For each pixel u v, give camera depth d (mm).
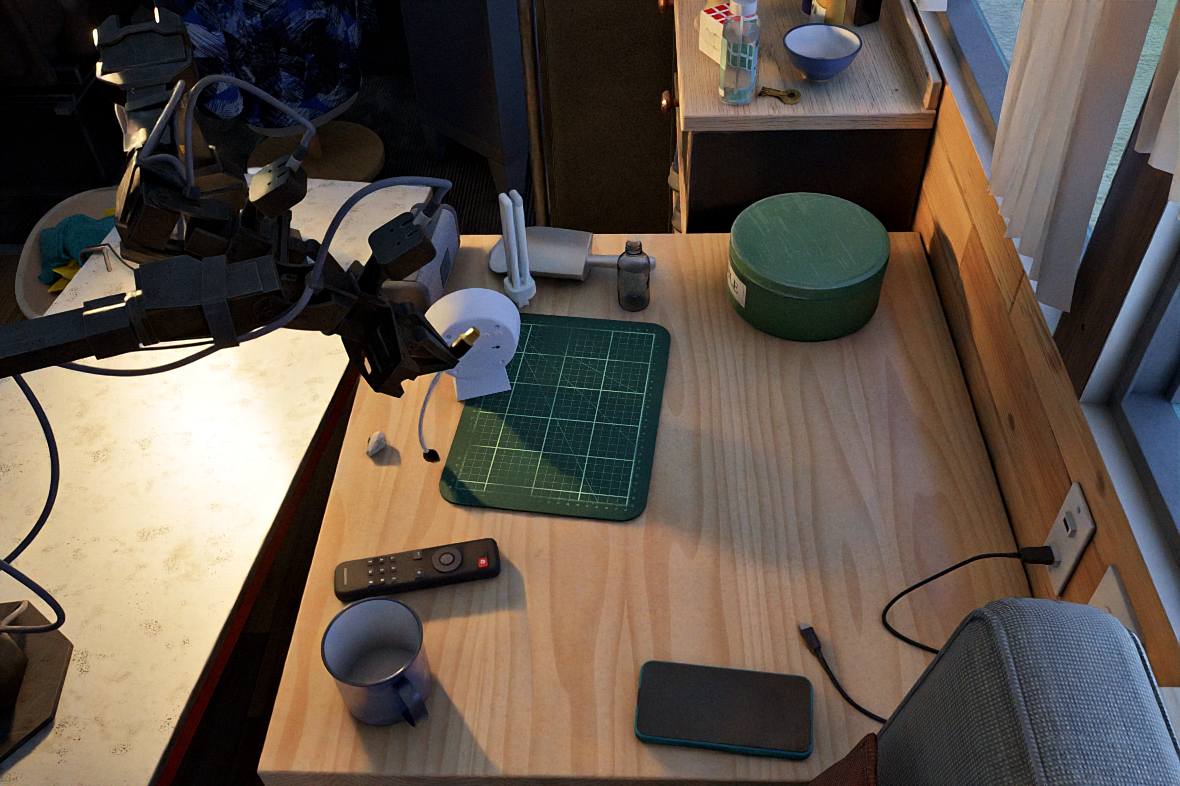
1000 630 585
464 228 2403
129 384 1381
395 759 885
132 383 1382
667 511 1062
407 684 856
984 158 1132
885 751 686
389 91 2850
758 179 1371
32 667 1078
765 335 1241
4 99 2357
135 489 1253
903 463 1096
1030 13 883
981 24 1308
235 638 1150
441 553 1013
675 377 1196
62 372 1401
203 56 2184
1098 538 845
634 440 1126
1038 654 570
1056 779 523
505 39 2202
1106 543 831
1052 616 588
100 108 2502
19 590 1156
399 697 879
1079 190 800
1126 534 797
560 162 2183
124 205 978
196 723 1081
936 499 1062
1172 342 816
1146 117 686
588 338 1242
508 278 1267
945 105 1264
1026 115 911
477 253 1369
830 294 1176
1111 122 753
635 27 1965
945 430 1127
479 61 2241
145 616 1128
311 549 1779
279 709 921
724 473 1094
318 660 954
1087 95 755
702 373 1199
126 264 1539
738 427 1139
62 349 819
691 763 875
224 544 1192
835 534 1035
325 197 1668
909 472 1088
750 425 1141
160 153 1025
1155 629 752
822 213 1267
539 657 949
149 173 980
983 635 596
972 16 1323
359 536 1051
